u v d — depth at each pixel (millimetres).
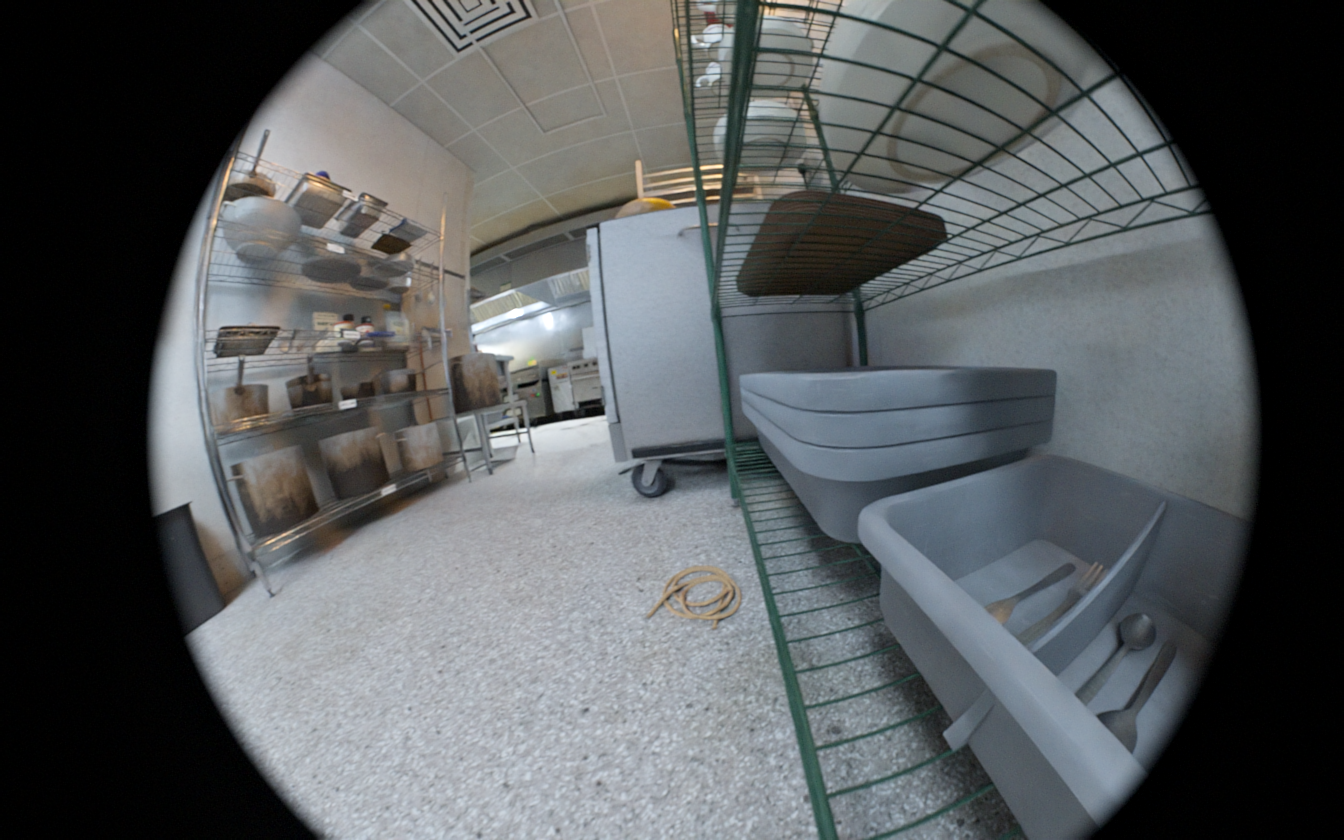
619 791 160
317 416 646
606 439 2192
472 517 889
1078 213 114
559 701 268
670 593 486
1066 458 160
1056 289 189
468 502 1049
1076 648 60
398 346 1019
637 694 291
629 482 1159
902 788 120
